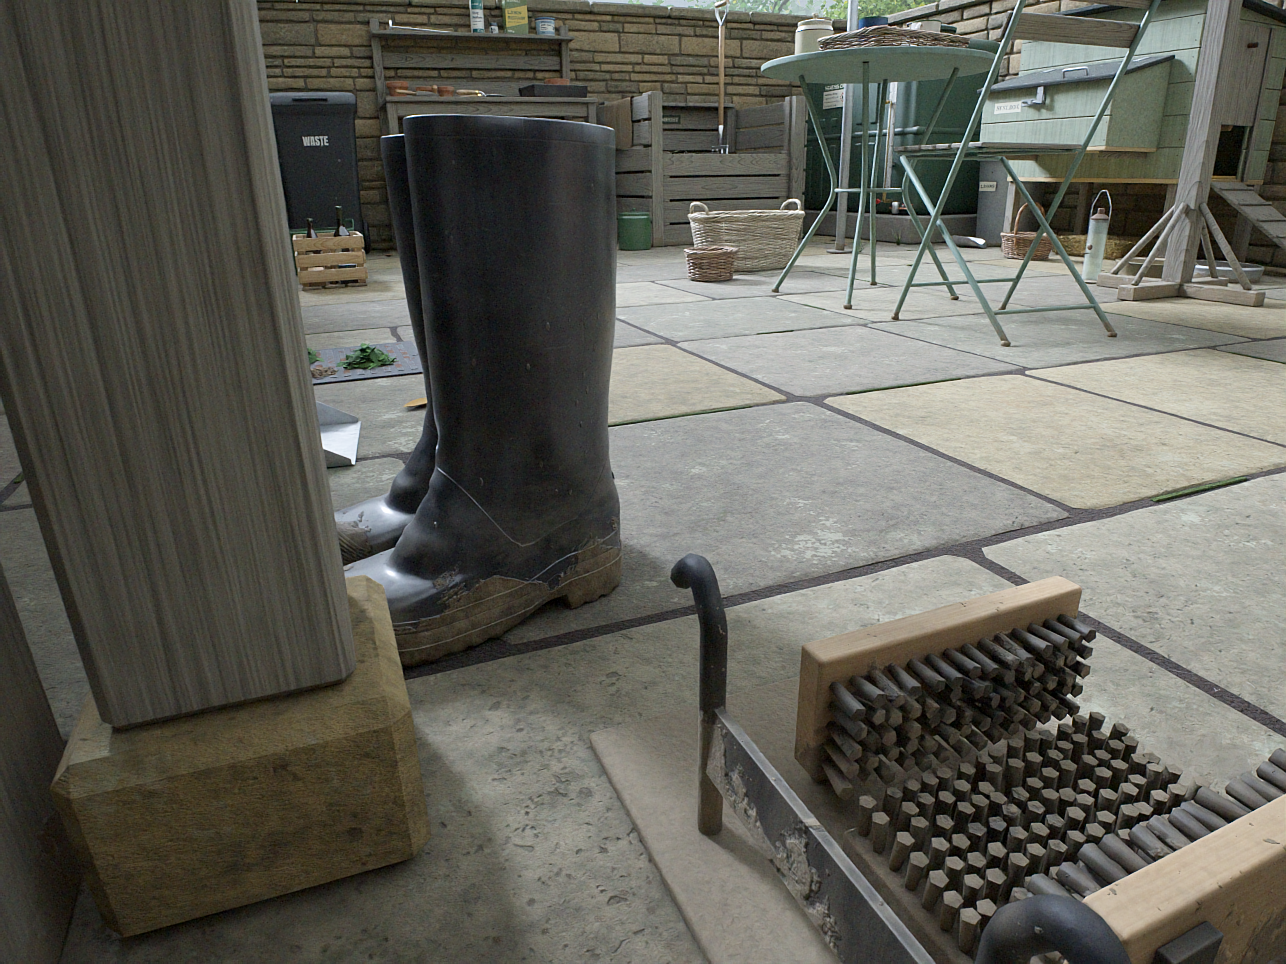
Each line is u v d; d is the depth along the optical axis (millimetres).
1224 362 1687
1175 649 667
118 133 317
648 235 4535
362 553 769
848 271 3375
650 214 4650
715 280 3092
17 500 1050
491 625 699
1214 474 1052
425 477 800
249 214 345
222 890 421
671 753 543
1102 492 1002
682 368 1698
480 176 581
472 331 620
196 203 336
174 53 315
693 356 1809
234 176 338
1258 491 993
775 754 540
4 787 382
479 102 4510
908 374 1615
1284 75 3347
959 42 2270
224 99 328
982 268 3442
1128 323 2144
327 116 4187
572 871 466
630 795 507
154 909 409
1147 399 1412
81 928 427
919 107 4506
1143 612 725
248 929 428
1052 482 1038
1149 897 291
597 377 686
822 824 479
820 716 461
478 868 469
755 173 4865
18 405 335
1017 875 394
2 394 336
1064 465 1098
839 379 1583
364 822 440
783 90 5724
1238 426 1253
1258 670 633
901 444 1195
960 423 1293
